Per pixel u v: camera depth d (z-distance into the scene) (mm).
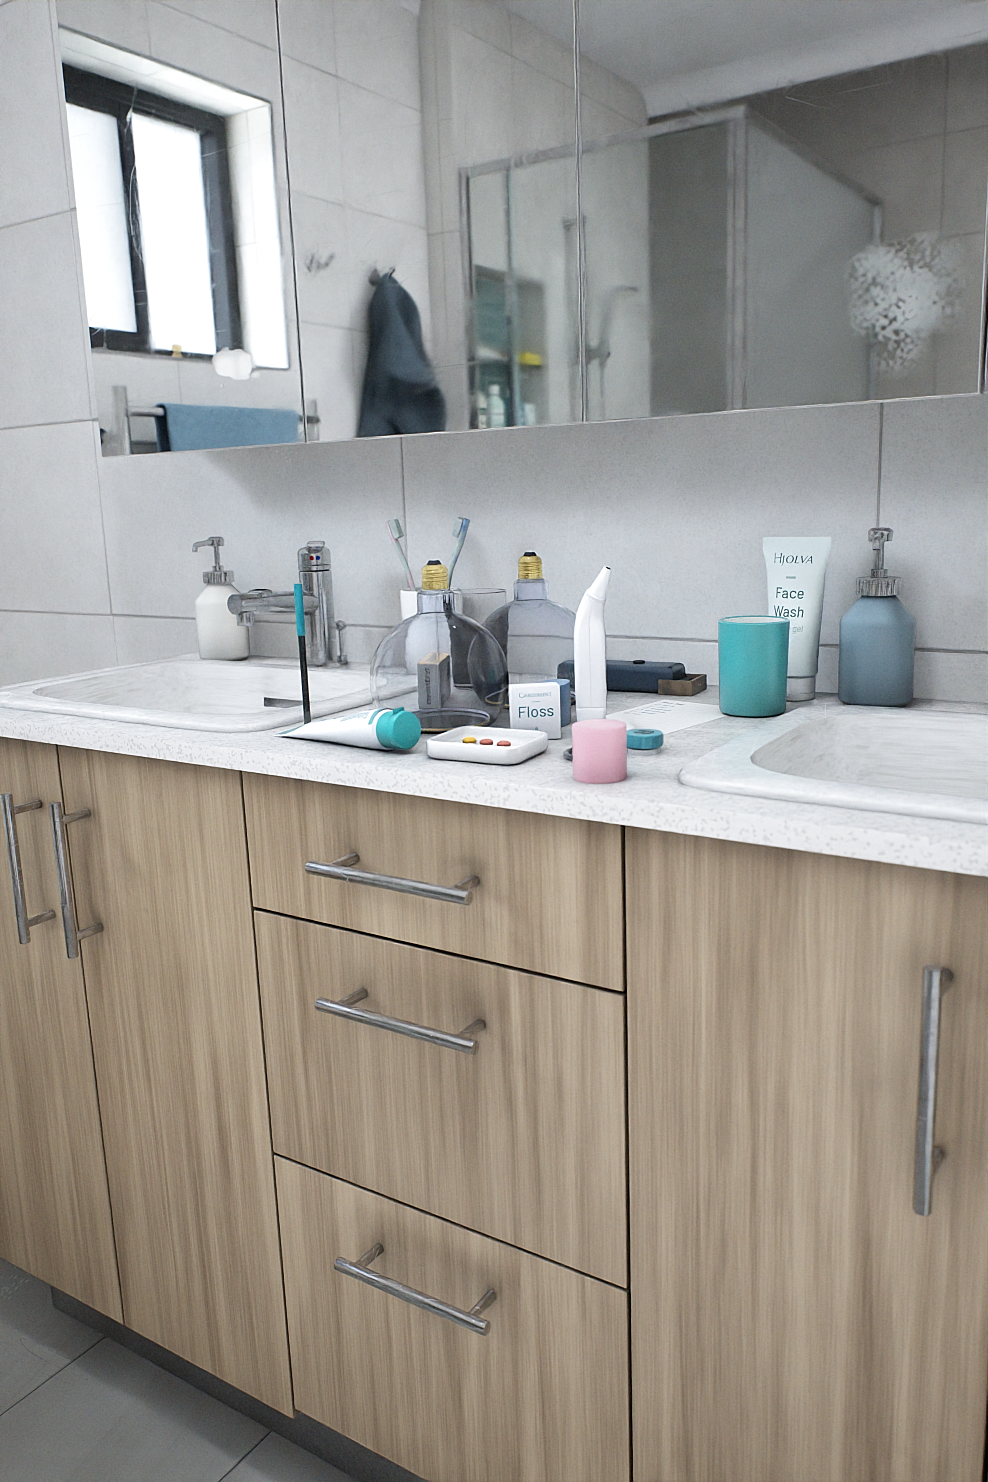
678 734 1035
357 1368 1141
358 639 1564
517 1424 1032
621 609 1333
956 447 1102
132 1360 1479
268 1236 1179
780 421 1191
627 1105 905
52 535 1881
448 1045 931
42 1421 1385
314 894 1046
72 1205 1375
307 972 1071
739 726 1060
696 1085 860
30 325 1812
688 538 1271
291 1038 1101
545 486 1358
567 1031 917
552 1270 974
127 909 1204
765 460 1207
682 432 1252
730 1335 886
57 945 1288
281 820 1051
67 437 1814
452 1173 1017
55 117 1692
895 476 1138
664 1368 928
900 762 1049
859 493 1161
